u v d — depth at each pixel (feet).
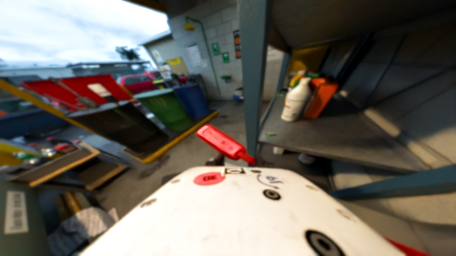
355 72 2.027
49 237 2.407
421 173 0.716
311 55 4.284
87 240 2.234
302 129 1.406
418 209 0.782
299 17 0.622
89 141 7.236
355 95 1.837
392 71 1.294
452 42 0.858
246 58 0.504
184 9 7.123
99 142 6.951
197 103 6.829
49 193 3.977
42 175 2.681
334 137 1.204
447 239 0.588
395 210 0.905
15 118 8.350
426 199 0.759
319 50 4.087
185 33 8.120
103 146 6.457
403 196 0.881
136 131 4.102
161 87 14.134
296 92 1.274
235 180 0.193
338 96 2.221
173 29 8.226
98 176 3.805
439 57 0.909
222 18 6.605
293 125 1.513
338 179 1.662
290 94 1.350
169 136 5.917
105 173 3.955
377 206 1.043
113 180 4.156
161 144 5.185
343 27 1.047
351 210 0.841
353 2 0.518
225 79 9.156
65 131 9.421
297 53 4.400
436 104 0.846
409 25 1.151
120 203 3.347
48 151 2.945
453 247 0.565
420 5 0.696
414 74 1.056
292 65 4.786
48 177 2.696
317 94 1.320
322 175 1.900
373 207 1.074
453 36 0.862
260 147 2.659
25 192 2.270
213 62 9.082
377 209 1.036
